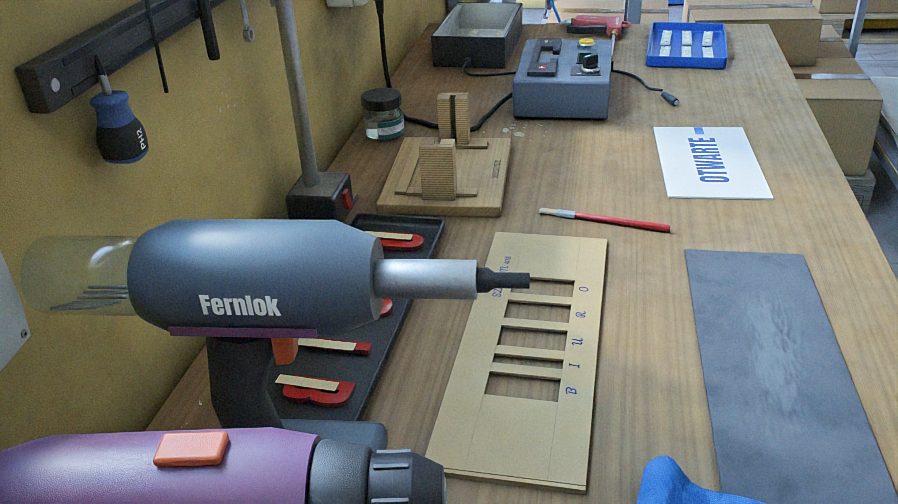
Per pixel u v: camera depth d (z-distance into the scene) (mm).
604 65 1215
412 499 323
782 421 651
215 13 807
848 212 934
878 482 595
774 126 1147
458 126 1085
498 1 4934
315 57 1089
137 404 707
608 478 614
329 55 1143
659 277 839
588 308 790
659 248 887
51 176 580
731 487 596
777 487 595
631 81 1327
